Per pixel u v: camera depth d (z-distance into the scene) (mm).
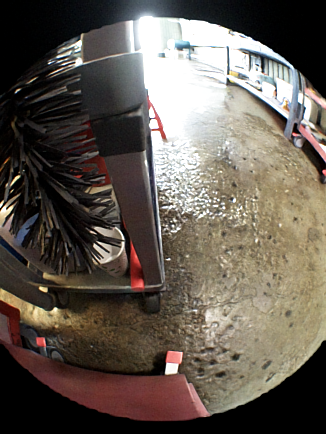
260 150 895
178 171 801
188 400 115
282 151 906
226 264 557
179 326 459
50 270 387
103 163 495
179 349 418
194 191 730
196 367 378
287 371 270
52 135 62
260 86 1271
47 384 78
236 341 413
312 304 421
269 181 755
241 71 1780
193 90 1540
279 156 873
